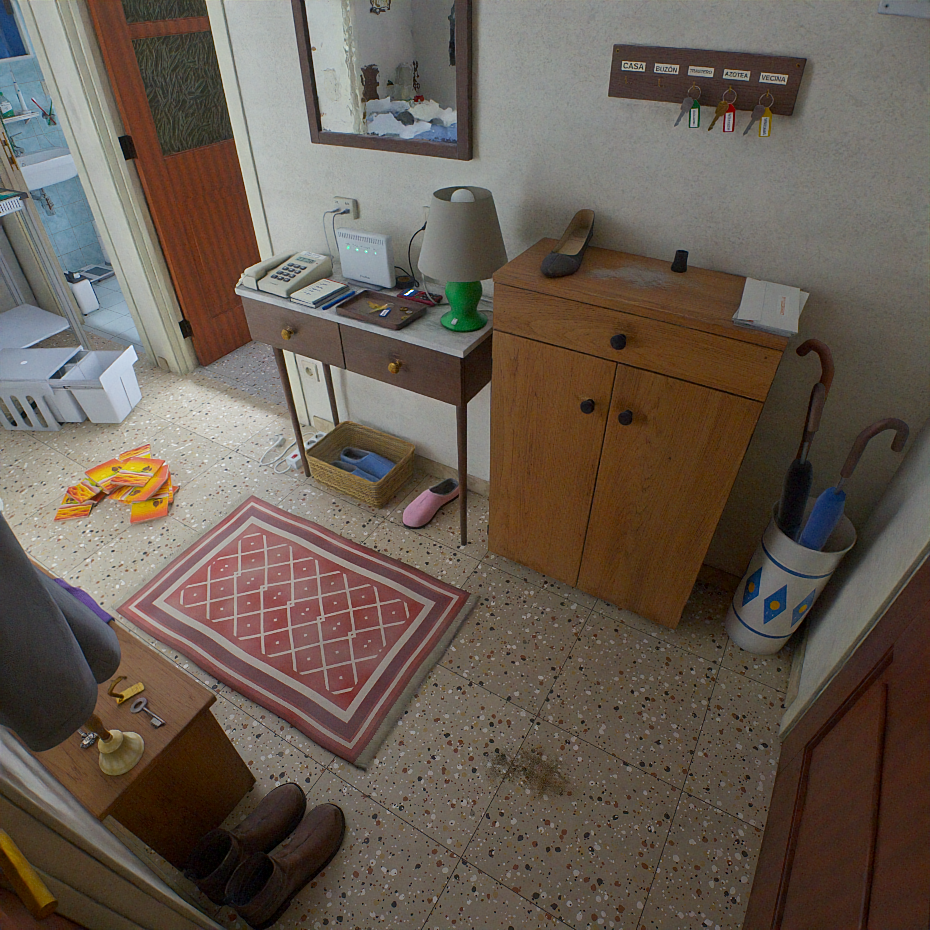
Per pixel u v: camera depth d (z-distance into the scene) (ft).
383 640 5.676
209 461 7.821
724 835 4.312
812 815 3.500
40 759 3.355
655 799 4.535
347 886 4.100
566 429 4.787
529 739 4.934
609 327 4.060
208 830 4.287
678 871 4.137
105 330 10.861
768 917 3.434
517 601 6.037
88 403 8.133
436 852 4.275
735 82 3.573
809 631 5.411
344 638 5.697
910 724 2.676
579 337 4.230
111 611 5.961
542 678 5.370
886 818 2.528
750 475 5.219
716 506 4.452
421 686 5.324
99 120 7.045
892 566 3.791
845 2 3.090
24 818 1.828
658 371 4.058
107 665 2.718
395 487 7.157
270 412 8.676
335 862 4.222
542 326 4.338
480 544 6.642
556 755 4.825
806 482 4.298
